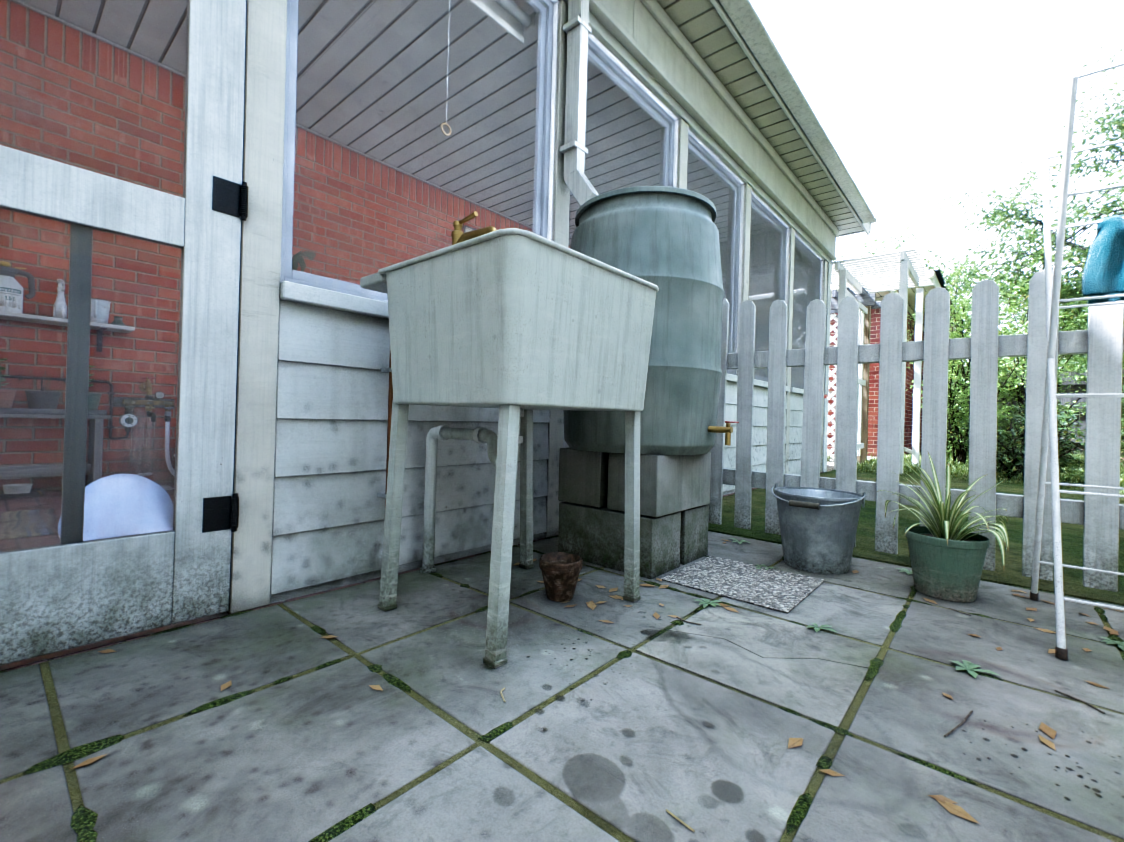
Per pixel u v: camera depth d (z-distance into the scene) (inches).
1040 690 38.47
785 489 74.81
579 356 44.71
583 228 67.51
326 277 56.04
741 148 135.54
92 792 25.70
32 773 26.97
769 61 113.68
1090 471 59.37
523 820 24.47
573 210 208.62
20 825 23.68
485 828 23.94
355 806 25.08
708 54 114.12
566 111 82.06
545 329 41.15
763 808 25.67
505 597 39.60
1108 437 58.51
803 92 125.15
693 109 113.50
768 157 151.13
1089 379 59.59
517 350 39.13
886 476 72.46
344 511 56.37
